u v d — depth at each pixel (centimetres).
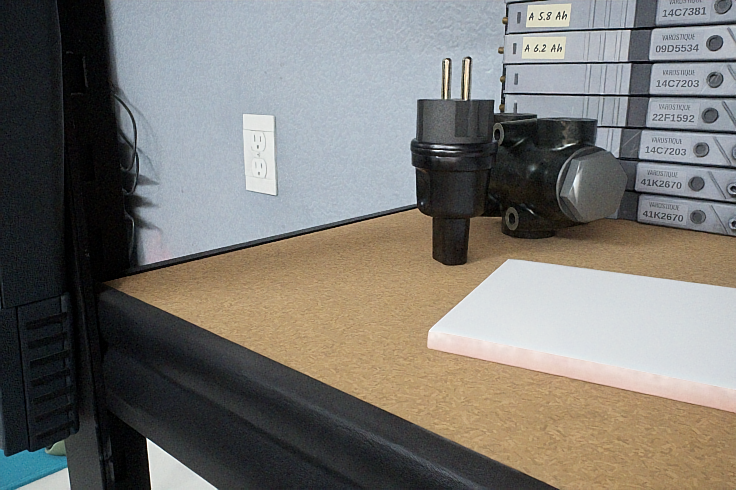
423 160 28.7
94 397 26.3
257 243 34.1
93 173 28.2
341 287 27.2
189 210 108.4
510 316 21.9
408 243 34.6
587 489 13.8
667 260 31.5
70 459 29.4
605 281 25.8
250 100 91.8
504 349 19.7
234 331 22.4
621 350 19.2
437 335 20.7
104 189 28.4
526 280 25.9
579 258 31.8
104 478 27.3
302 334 22.1
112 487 27.7
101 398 26.5
